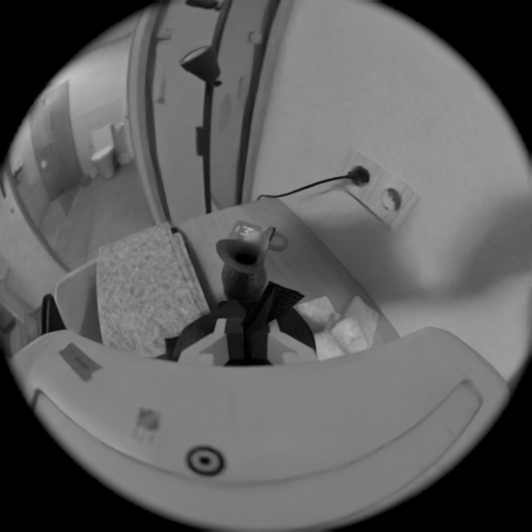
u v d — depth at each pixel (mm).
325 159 309
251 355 87
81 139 1086
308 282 334
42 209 950
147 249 274
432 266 201
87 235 1080
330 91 211
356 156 243
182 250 294
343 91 192
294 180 411
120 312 194
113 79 714
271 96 325
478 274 122
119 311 195
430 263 204
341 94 199
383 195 245
